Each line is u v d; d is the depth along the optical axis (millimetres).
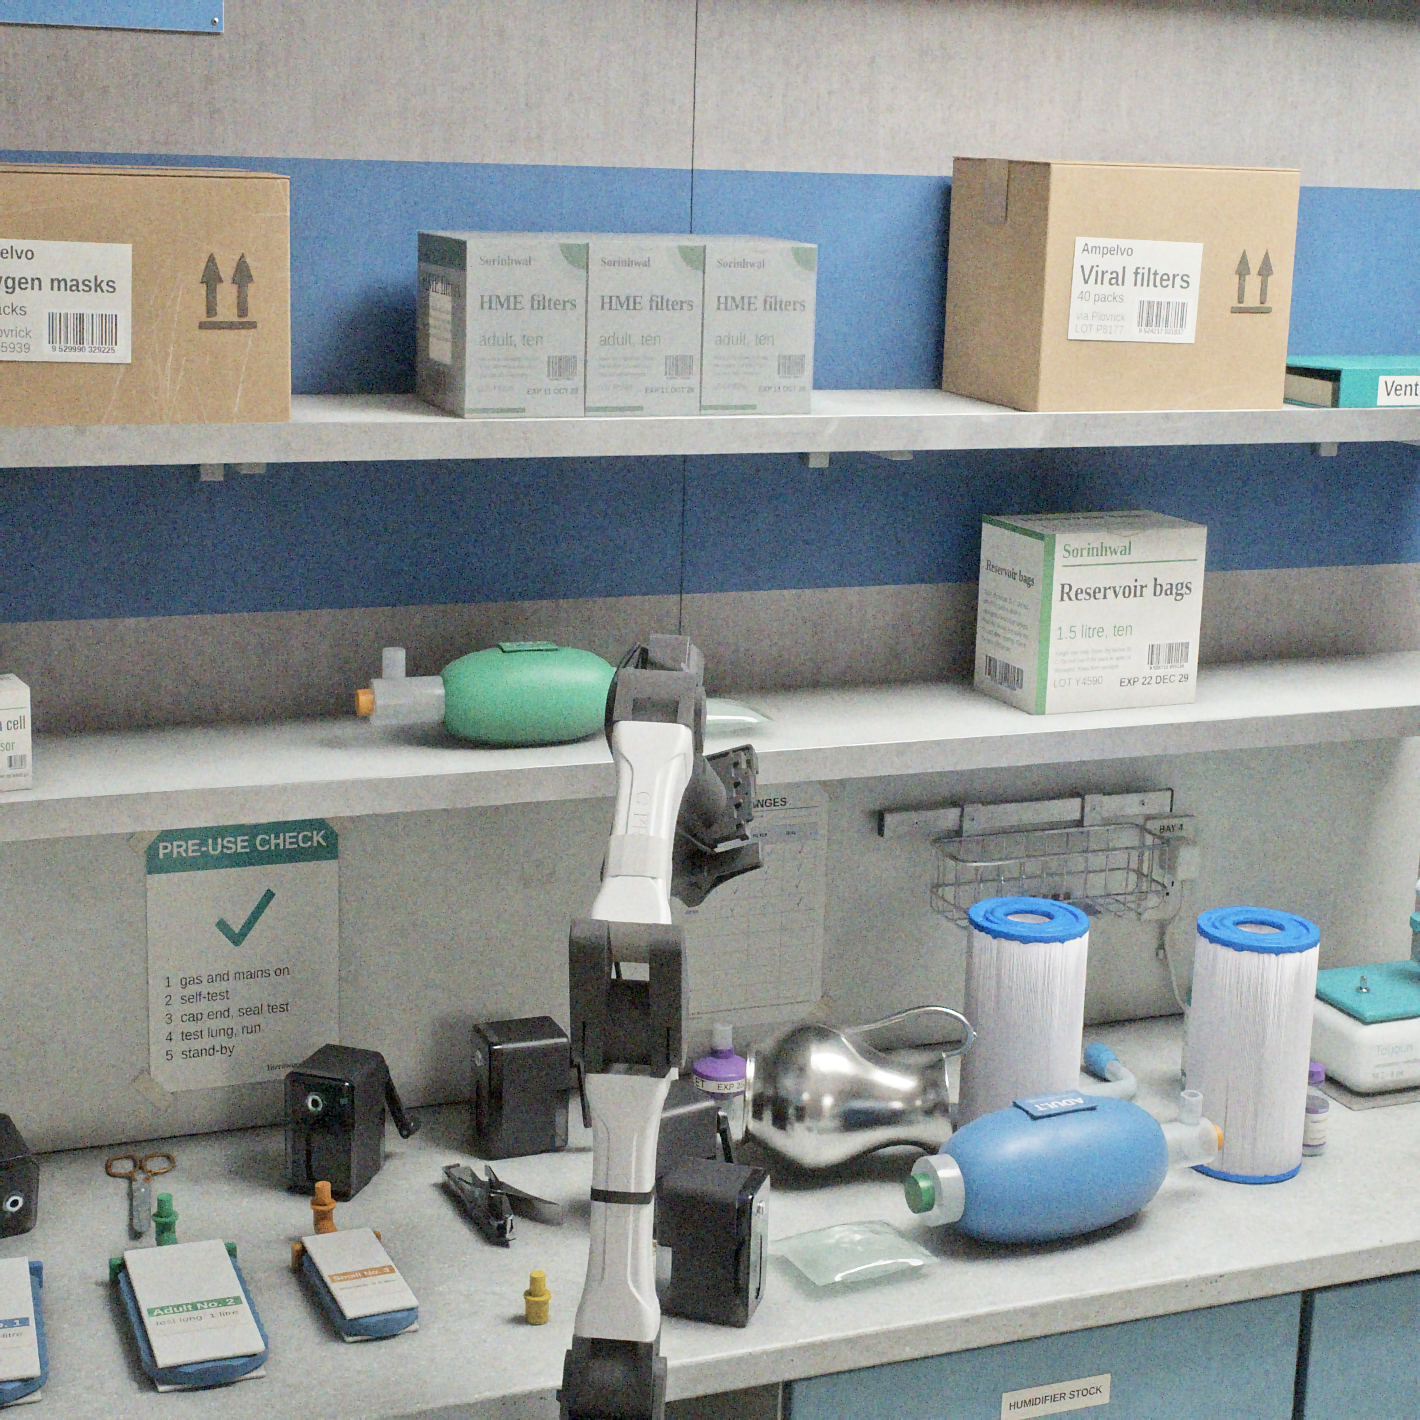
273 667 2471
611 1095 1939
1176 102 2735
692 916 2702
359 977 2568
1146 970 2953
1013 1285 2266
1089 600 2605
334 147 2389
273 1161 2475
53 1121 2473
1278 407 2574
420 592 2514
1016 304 2498
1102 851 2739
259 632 2458
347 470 2459
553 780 2316
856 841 2763
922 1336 2197
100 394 2113
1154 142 2735
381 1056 2437
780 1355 2143
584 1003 1924
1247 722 2608
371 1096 2415
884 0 2578
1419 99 2858
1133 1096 2723
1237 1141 2496
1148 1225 2401
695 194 2541
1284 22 2768
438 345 2338
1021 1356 2270
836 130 2587
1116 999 2945
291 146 2373
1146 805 2866
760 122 2552
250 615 2451
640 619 2614
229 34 2330
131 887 2455
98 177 2077
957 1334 2211
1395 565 2980
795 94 2561
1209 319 2522
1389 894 3072
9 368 2078
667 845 1953
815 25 2554
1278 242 2534
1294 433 2557
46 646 2381
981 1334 2221
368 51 2383
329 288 2415
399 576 2502
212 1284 2150
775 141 2563
